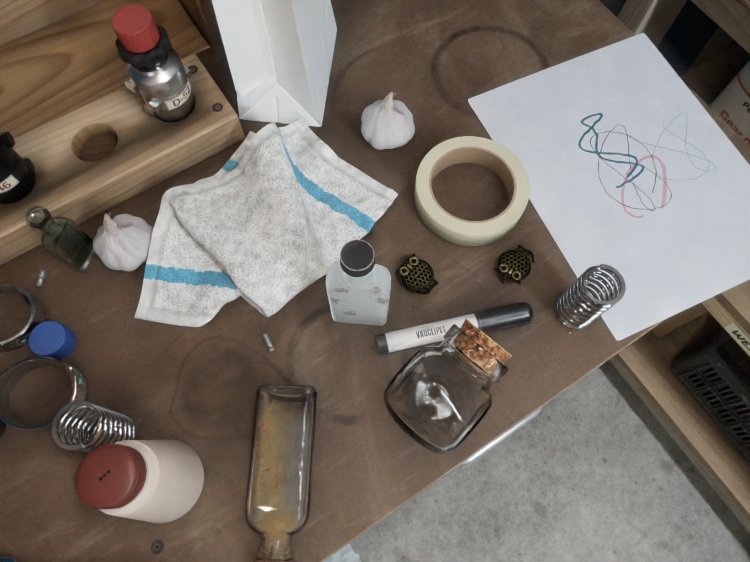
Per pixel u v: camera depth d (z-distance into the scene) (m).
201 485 0.439
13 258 0.509
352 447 0.455
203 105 0.526
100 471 0.343
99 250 0.478
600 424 1.325
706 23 1.246
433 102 0.575
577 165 0.549
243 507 0.439
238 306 0.497
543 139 0.559
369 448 0.455
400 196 0.537
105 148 0.527
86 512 0.437
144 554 0.427
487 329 0.479
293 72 0.509
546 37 0.606
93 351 0.481
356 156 0.552
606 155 0.554
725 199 0.537
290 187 0.489
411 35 0.606
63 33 0.604
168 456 0.393
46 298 0.498
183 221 0.486
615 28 0.611
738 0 0.626
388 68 0.590
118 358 0.479
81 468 0.345
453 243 0.519
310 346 0.484
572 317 0.472
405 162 0.550
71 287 0.502
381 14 0.616
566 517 1.253
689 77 1.025
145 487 0.363
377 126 0.521
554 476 1.284
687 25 1.288
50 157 0.505
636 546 1.234
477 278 0.508
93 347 0.483
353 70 0.589
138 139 0.512
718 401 1.195
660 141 0.560
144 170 0.511
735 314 0.875
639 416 1.332
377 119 0.520
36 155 0.506
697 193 0.539
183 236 0.498
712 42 1.078
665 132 0.564
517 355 0.483
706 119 0.570
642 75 0.589
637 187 0.541
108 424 0.414
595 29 0.611
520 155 0.553
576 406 1.340
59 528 0.432
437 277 0.508
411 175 0.545
